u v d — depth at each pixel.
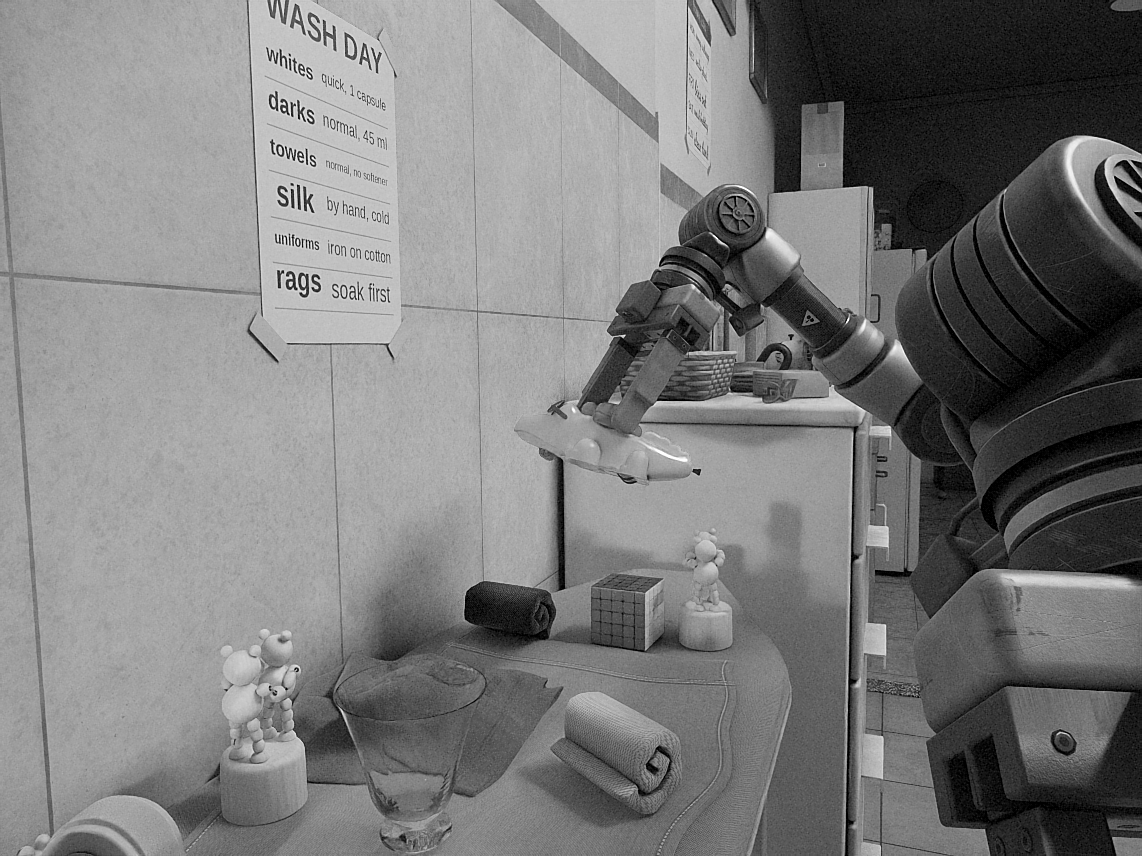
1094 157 0.235
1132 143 6.179
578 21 1.381
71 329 0.526
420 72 0.908
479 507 1.063
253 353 0.678
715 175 2.502
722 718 0.696
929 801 2.106
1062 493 0.202
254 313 0.678
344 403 0.793
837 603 1.173
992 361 0.246
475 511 1.053
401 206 0.878
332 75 0.763
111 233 0.552
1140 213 0.222
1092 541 0.191
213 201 0.634
